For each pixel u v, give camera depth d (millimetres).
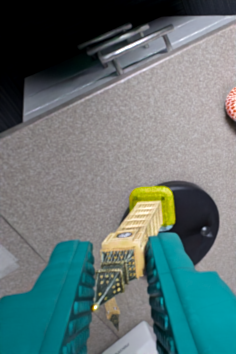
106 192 512
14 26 964
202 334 62
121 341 617
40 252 496
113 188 516
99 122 470
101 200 513
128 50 551
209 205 587
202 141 563
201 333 63
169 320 69
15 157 434
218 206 632
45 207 476
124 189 525
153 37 563
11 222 461
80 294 84
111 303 535
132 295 608
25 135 431
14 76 1007
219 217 611
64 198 484
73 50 1058
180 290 79
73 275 87
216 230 616
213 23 695
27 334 61
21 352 56
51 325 65
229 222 660
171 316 69
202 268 669
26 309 69
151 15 1134
